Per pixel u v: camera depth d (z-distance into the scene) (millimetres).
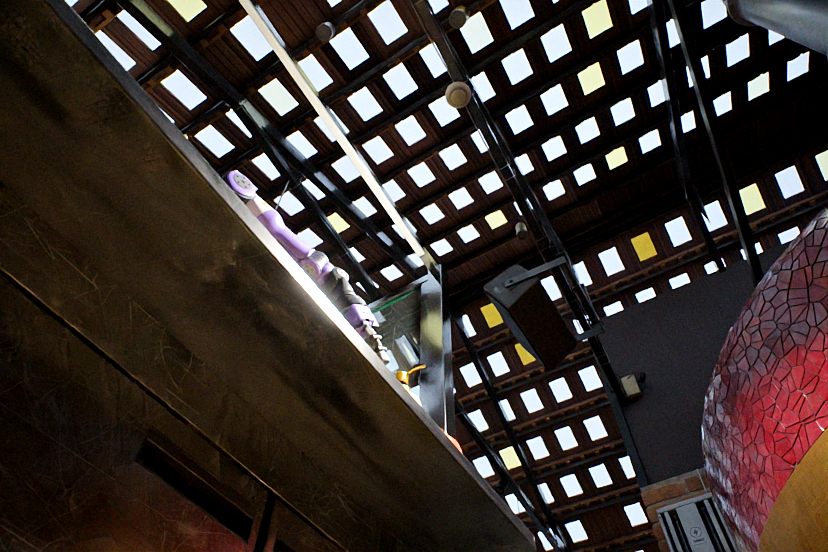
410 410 765
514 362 5028
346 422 779
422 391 1481
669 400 3752
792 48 3439
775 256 4112
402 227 1762
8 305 530
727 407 1475
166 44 2559
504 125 3547
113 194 588
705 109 2795
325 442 803
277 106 3136
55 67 516
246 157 3300
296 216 3861
